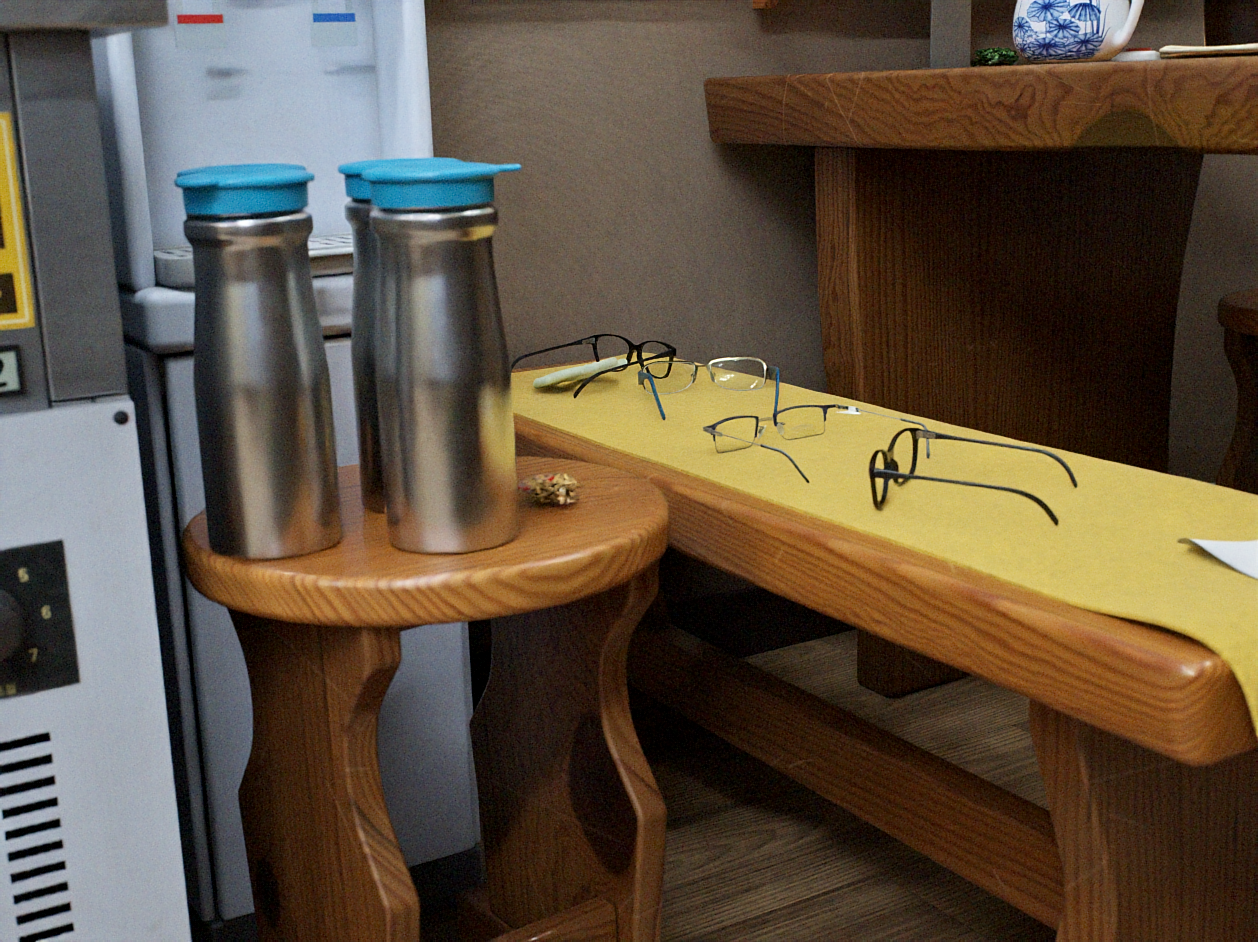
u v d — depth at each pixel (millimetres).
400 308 987
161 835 987
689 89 1886
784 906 1442
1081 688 904
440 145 1738
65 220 903
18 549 910
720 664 1512
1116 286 1977
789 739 1414
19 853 1041
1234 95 1230
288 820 1132
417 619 972
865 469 1267
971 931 1389
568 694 1191
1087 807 990
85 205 907
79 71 893
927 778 1256
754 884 1484
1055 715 983
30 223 895
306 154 1362
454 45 1726
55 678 935
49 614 926
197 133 1312
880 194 1762
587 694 1170
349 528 1083
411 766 1406
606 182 1852
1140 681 862
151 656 963
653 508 1106
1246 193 2418
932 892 1458
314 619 980
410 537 1016
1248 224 2433
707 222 1932
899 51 2034
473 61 1740
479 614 978
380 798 1052
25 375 908
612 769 1159
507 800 1293
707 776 1718
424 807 1420
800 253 2012
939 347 1847
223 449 1002
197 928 1388
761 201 1967
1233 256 2429
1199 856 1049
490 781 1311
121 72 1201
